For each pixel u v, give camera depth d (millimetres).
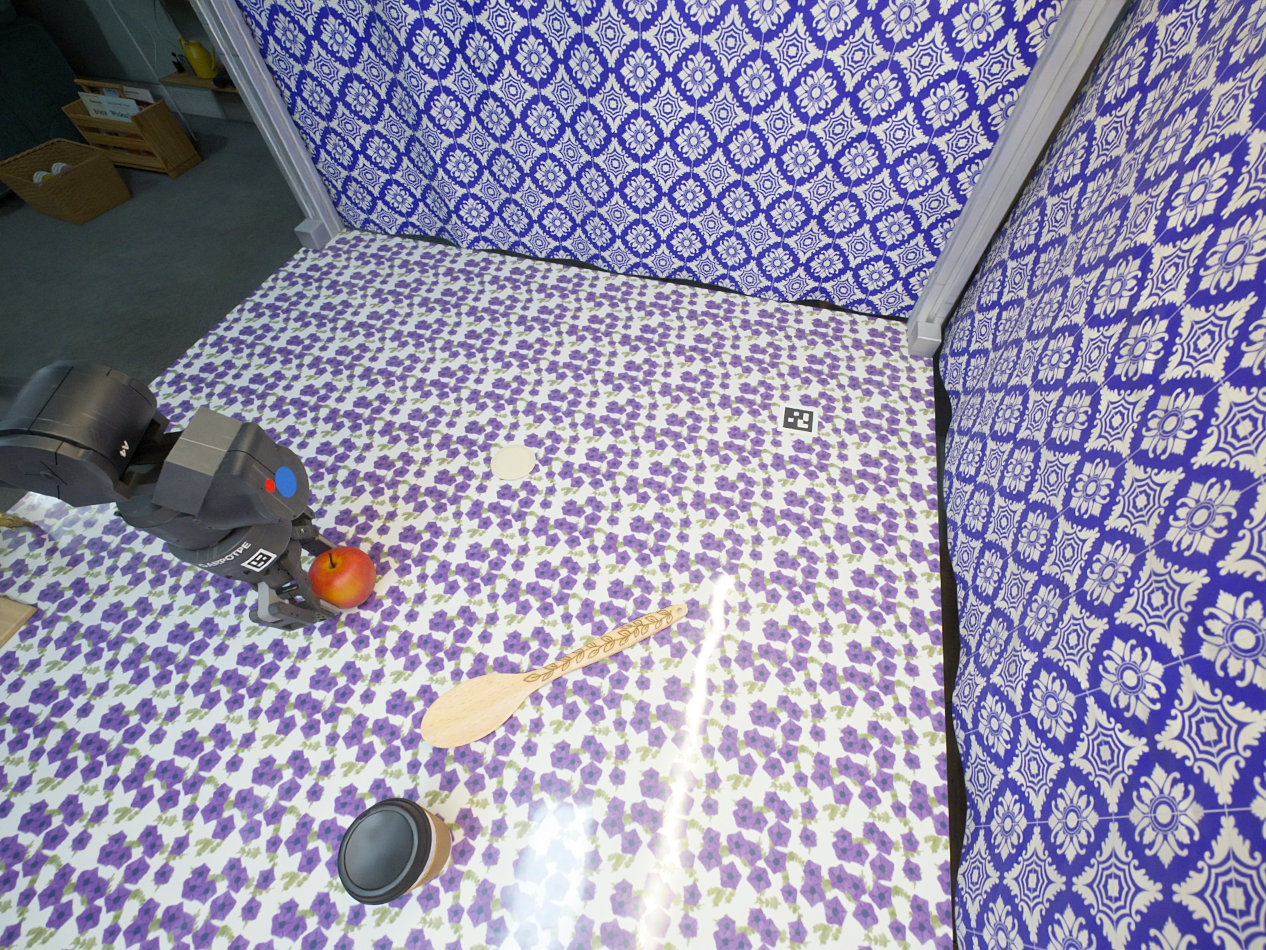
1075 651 386
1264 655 265
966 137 664
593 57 700
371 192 960
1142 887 292
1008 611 498
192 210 2464
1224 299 336
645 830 480
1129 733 334
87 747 519
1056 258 567
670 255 908
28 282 2158
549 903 451
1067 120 607
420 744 520
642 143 771
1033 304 584
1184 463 339
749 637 579
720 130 735
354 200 986
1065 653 396
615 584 614
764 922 443
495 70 748
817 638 578
